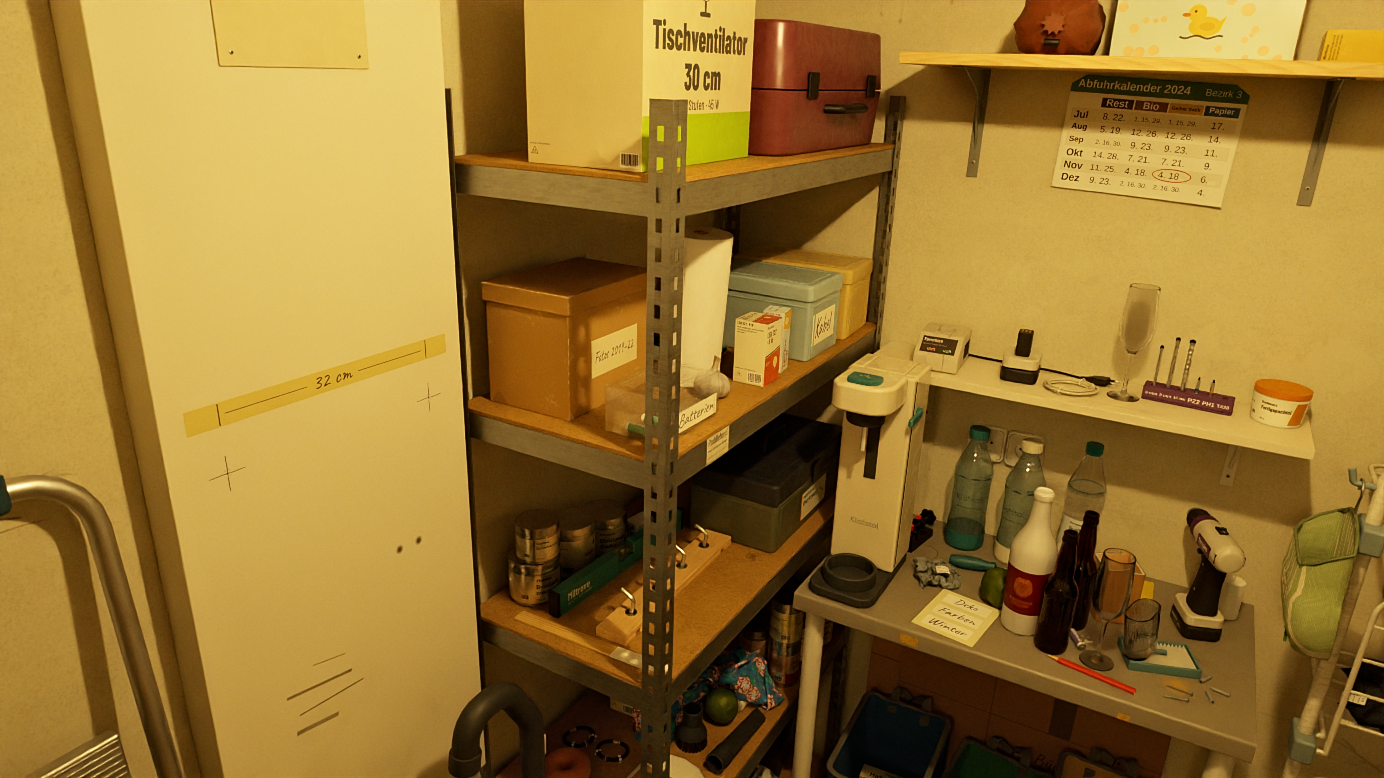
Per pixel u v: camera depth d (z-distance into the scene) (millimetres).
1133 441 1788
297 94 1031
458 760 1279
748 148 1466
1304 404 1526
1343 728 1731
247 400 1052
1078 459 1854
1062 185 1718
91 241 924
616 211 1159
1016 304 1832
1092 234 1721
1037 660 1566
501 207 1450
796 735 1881
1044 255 1778
